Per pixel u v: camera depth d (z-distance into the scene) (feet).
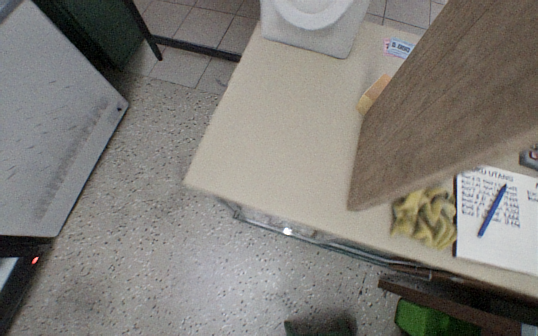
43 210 3.702
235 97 1.741
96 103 4.152
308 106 1.714
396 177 0.890
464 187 1.474
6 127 2.848
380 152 1.135
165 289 3.958
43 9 3.870
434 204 1.372
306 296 3.924
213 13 6.090
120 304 3.869
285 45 1.906
